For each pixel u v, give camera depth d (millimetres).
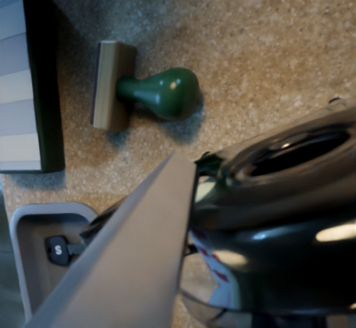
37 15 221
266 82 171
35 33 221
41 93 229
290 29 161
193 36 185
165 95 172
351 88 153
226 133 187
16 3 216
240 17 171
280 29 163
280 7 161
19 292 1605
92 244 64
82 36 224
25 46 220
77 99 237
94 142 237
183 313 229
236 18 172
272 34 165
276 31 164
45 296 295
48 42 231
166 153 210
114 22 209
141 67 206
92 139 238
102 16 212
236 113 182
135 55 202
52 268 287
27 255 283
